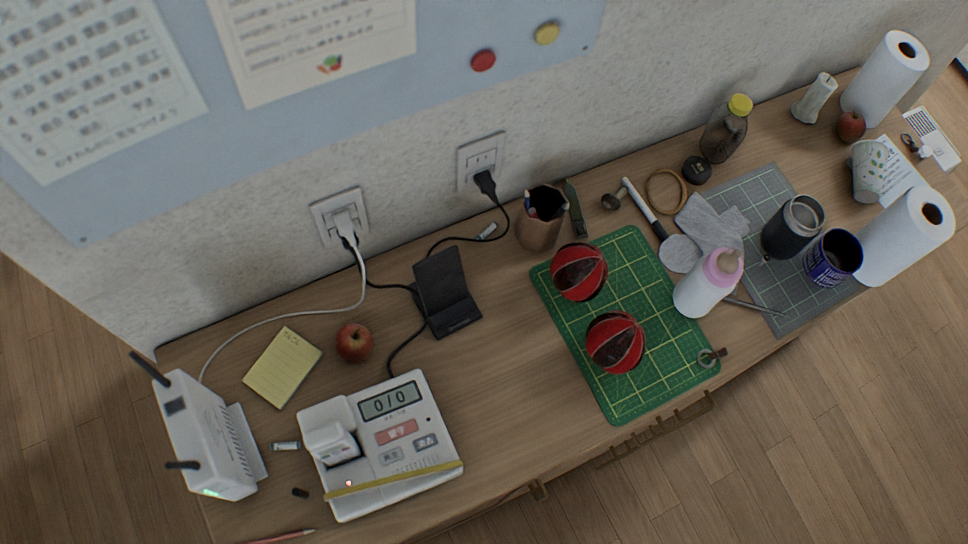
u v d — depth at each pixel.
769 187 1.165
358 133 0.770
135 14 0.478
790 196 1.159
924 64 1.068
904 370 1.972
